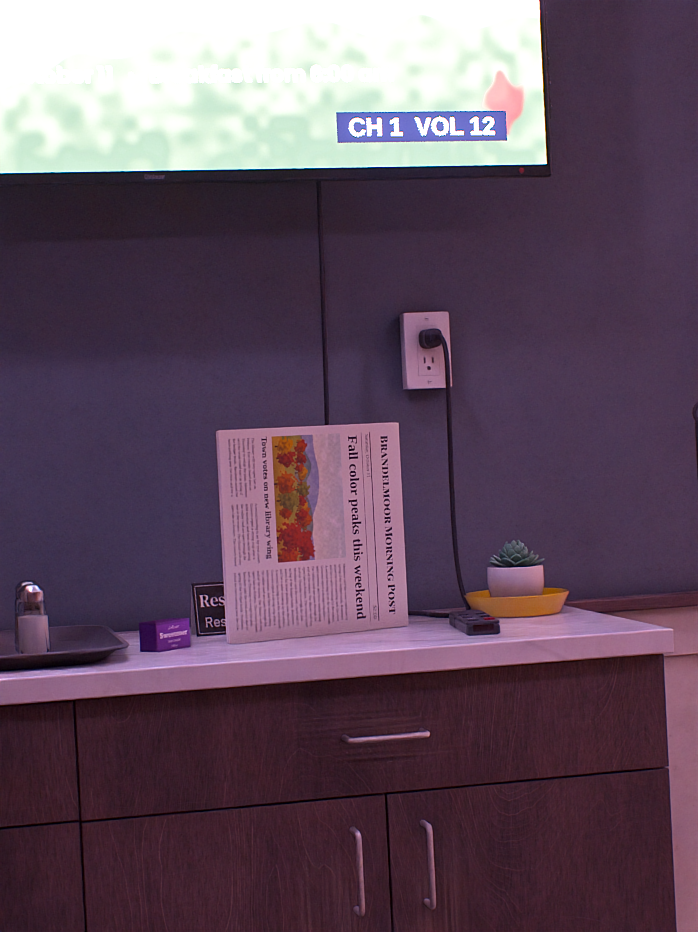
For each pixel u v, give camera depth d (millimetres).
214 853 2386
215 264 2868
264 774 2400
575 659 2462
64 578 2818
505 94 2834
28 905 2334
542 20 2847
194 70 2728
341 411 2912
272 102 2754
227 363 2872
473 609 2787
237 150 2742
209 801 2384
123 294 2837
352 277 2916
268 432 2594
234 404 2875
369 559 2665
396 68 2796
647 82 3024
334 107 2775
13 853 2330
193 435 2861
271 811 2402
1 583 2797
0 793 2326
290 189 2894
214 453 2868
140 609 2844
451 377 2922
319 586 2627
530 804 2480
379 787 2434
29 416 2806
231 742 2390
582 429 3001
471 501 2960
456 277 2953
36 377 2808
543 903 2484
